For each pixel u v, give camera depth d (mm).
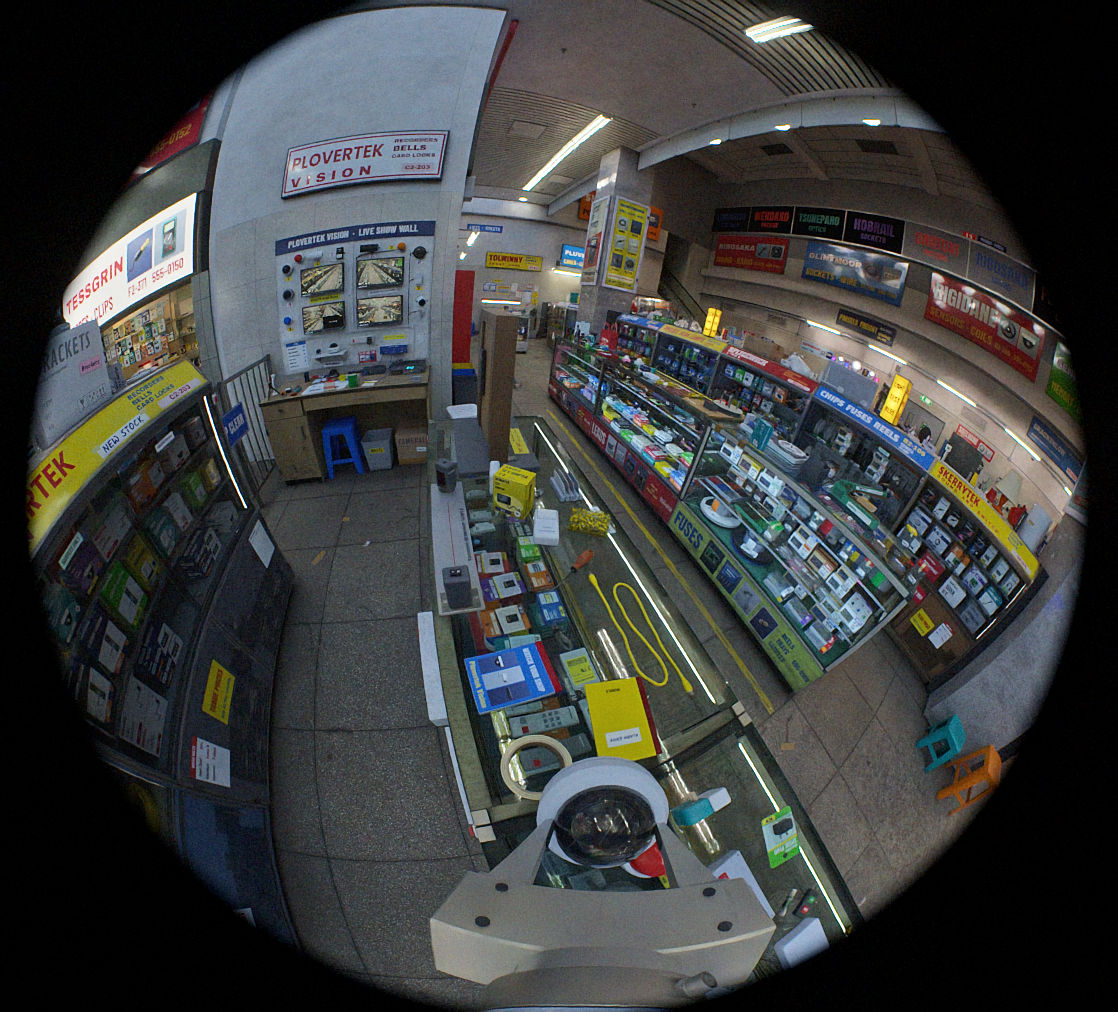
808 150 3161
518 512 780
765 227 6852
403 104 926
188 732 274
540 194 6339
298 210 1215
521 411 3898
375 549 1766
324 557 1618
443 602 540
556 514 770
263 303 1546
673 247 10444
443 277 2108
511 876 78
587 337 3547
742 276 8453
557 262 8693
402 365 2223
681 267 10399
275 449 1858
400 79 714
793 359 2456
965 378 2627
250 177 749
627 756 356
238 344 1613
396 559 1738
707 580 1918
